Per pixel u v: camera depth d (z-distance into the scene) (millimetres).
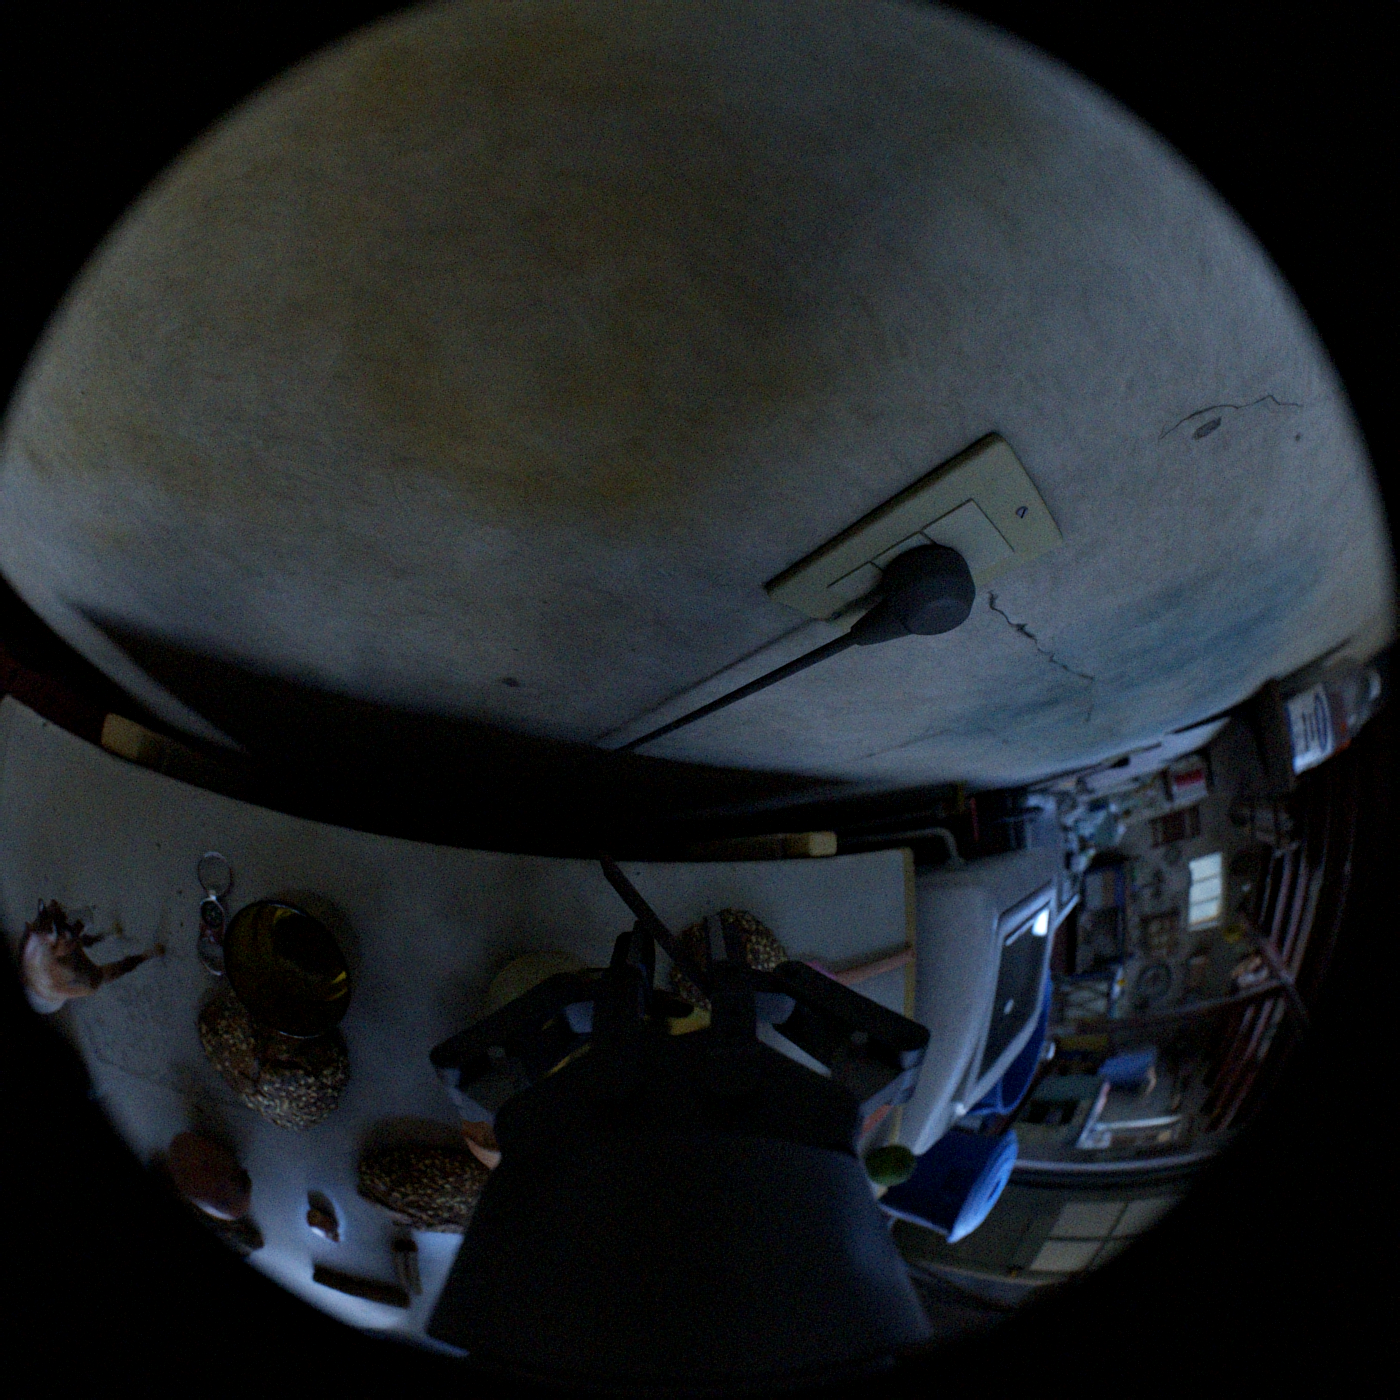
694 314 85
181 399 65
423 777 741
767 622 225
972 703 341
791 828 1601
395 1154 142
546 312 83
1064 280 52
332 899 217
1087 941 3377
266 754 729
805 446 124
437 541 162
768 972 129
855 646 248
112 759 134
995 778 783
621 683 302
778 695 321
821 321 84
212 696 362
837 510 149
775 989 118
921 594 148
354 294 64
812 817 1263
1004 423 101
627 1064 76
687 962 143
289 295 56
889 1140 362
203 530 126
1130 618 194
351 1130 141
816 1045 100
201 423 78
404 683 307
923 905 592
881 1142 356
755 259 70
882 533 149
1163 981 2238
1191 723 497
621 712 358
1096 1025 1613
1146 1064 1547
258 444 97
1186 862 2614
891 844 1224
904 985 470
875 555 161
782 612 216
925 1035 77
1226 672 264
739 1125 62
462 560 175
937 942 548
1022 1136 1593
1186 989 1810
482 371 96
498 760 550
